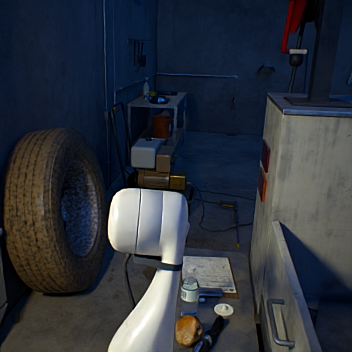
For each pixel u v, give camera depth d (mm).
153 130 5689
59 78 2827
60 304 2418
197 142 6544
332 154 1274
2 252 2203
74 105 3162
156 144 3726
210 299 1568
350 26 6457
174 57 6961
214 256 1889
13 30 2158
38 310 2358
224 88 7025
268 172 1492
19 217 2000
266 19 6579
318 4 1491
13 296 2366
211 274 1731
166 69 7045
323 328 1302
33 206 1996
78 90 3230
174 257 529
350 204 1320
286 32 1744
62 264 2102
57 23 2728
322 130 1253
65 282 2163
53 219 2031
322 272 1413
